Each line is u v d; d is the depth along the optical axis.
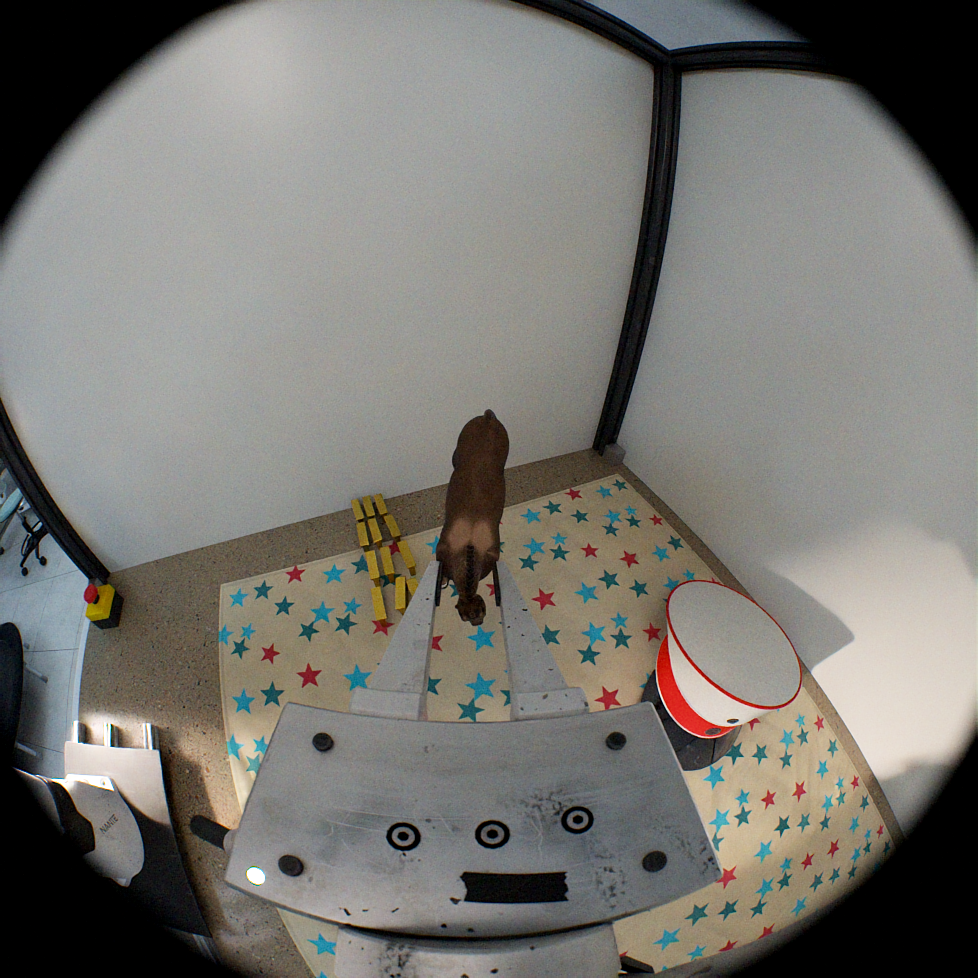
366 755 0.069
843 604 0.305
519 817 0.054
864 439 0.258
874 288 0.171
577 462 0.774
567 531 0.612
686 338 0.521
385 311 0.428
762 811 0.198
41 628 0.573
